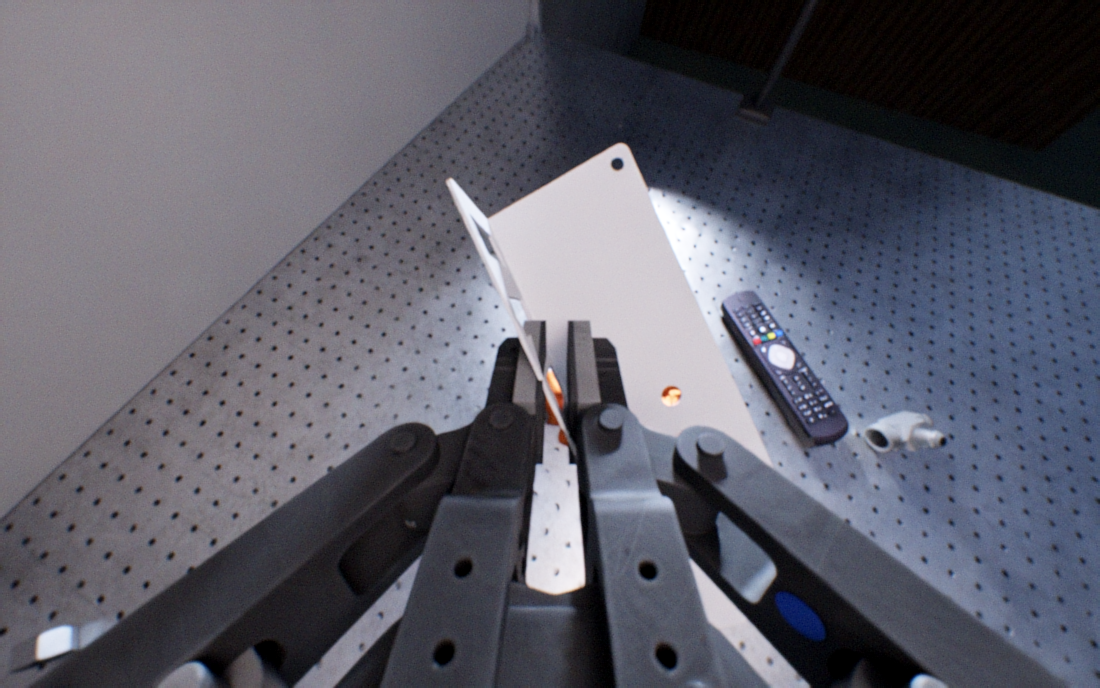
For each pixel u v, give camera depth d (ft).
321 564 0.194
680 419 0.440
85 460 1.277
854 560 0.185
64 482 1.244
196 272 1.391
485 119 2.203
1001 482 1.387
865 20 5.903
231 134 1.304
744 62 6.988
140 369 1.361
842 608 0.174
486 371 1.491
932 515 1.324
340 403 1.406
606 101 2.338
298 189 1.611
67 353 1.161
